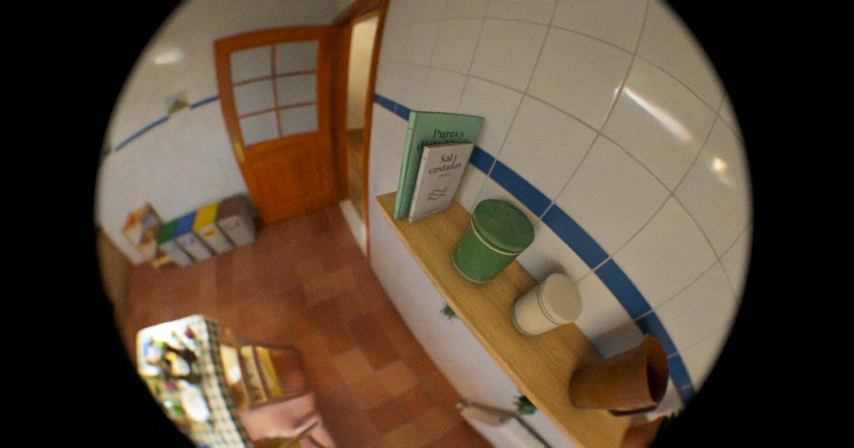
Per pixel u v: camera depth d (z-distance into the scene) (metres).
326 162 1.790
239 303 1.110
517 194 0.358
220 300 1.036
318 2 0.728
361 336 1.282
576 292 0.239
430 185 0.367
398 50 0.488
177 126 0.617
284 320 1.180
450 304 0.312
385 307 1.512
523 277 0.367
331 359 1.081
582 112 0.202
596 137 0.199
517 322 0.276
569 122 0.227
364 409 0.851
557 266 0.318
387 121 0.691
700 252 0.076
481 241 0.273
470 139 0.360
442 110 0.446
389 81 0.592
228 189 1.378
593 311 0.256
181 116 0.604
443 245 0.392
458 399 1.011
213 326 0.503
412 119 0.260
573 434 0.109
